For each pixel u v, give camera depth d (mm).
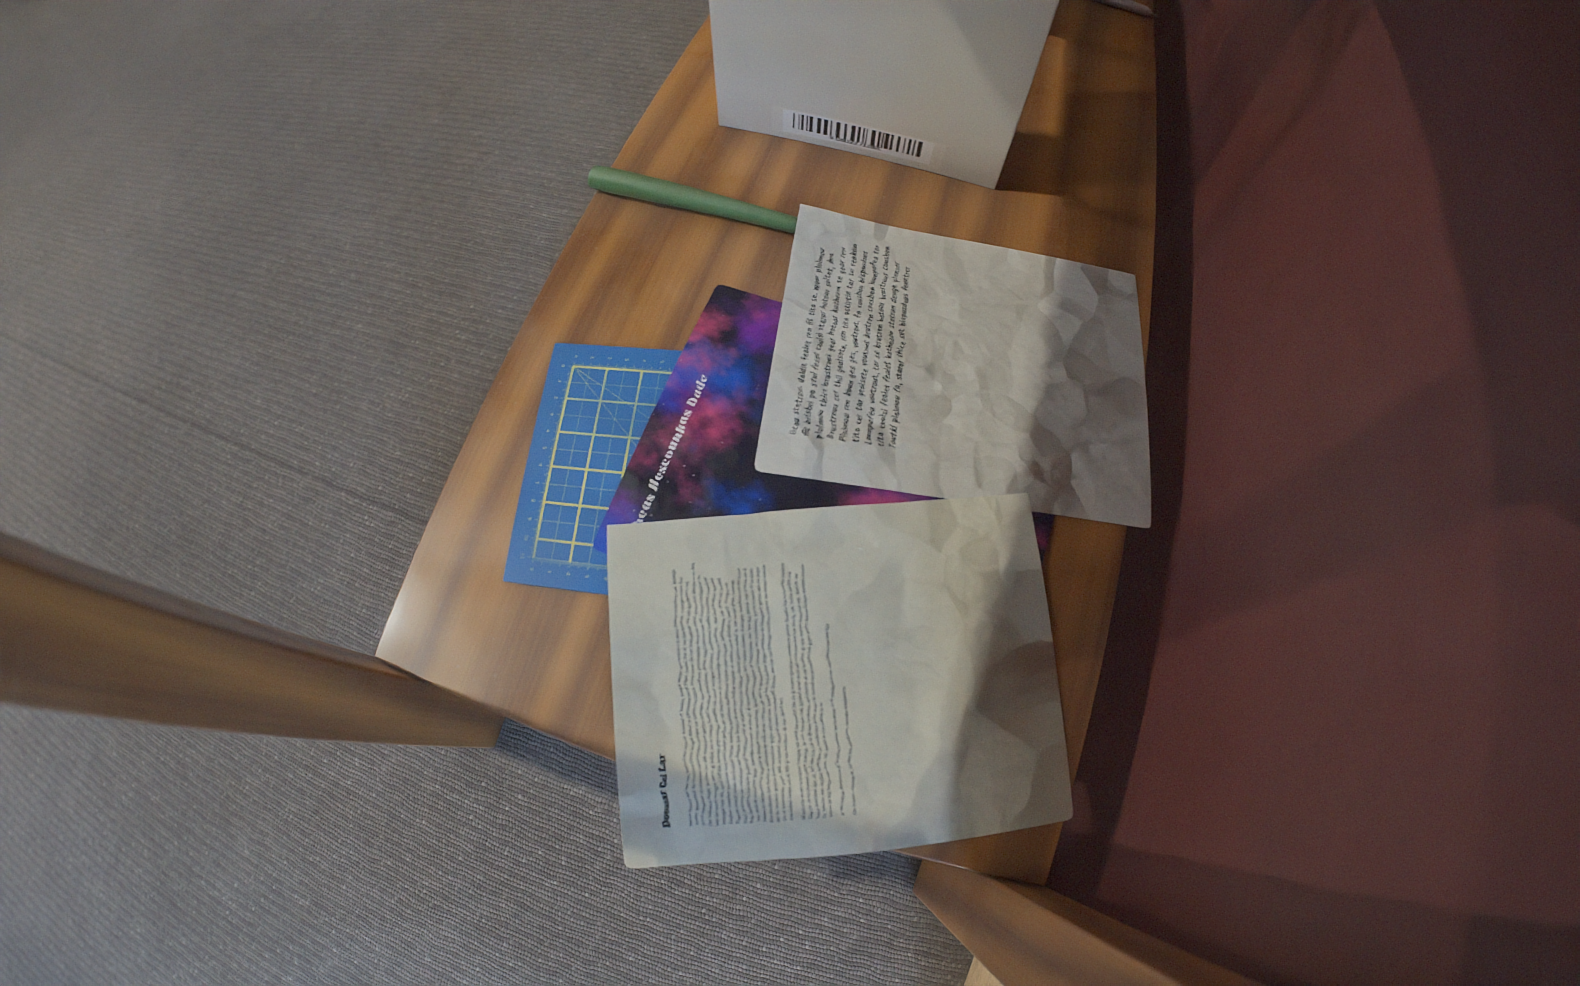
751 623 454
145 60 991
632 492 483
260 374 736
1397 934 173
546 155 835
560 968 539
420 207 812
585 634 454
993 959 338
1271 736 302
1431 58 254
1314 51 386
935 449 495
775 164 583
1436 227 251
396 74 907
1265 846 272
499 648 450
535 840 579
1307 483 336
